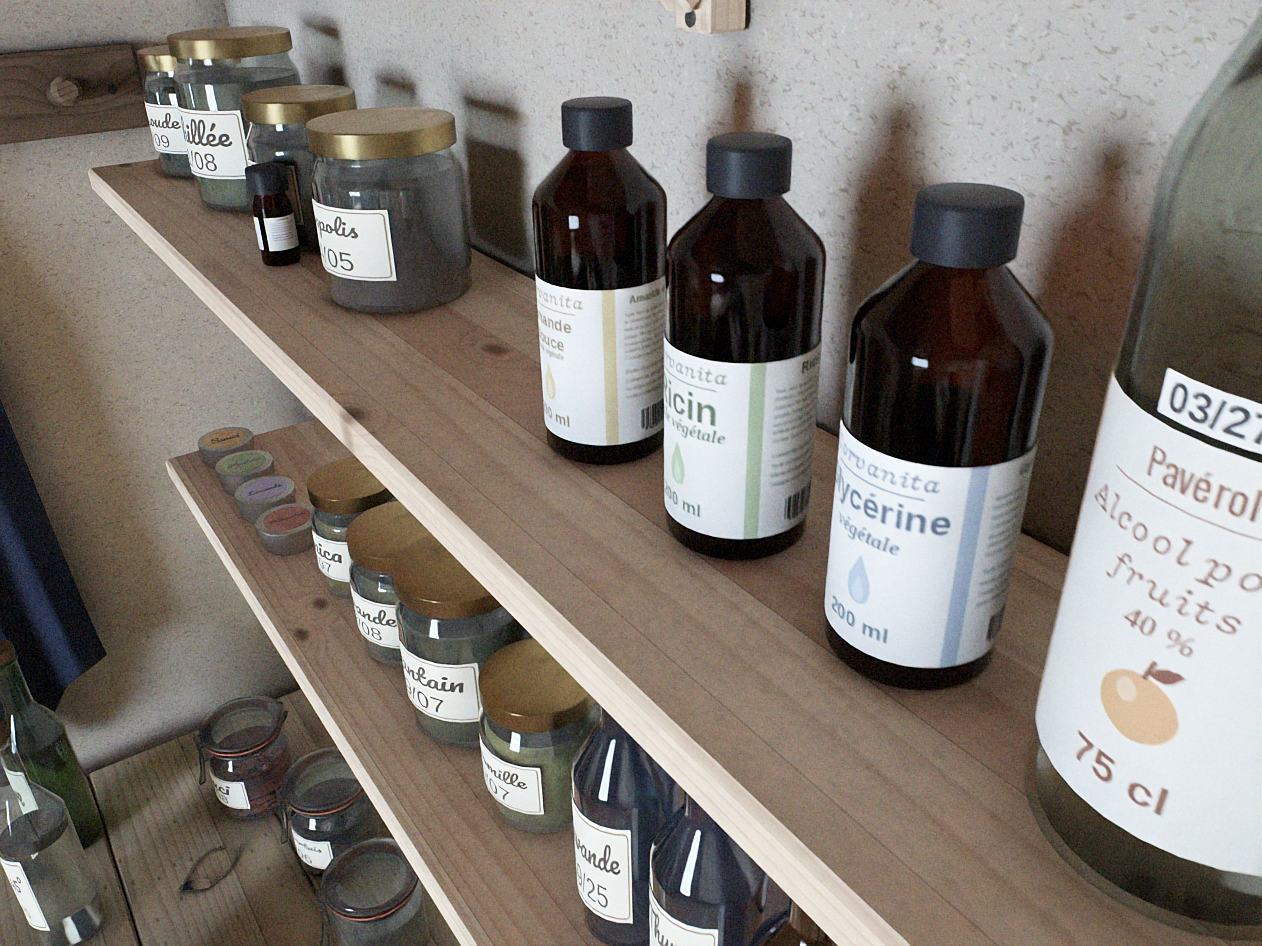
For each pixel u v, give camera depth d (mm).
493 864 661
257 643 1411
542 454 468
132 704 1339
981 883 262
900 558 302
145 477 1232
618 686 334
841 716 316
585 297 417
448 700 727
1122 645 229
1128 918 253
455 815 697
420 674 725
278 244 705
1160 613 218
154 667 1336
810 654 342
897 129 405
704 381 356
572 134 403
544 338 441
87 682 1291
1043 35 343
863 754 302
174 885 1133
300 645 859
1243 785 221
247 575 950
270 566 962
